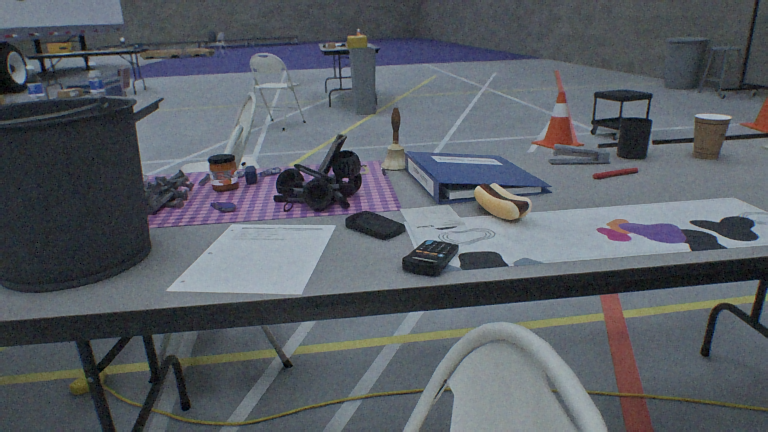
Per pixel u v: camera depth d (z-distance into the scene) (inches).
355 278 33.00
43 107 37.81
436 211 43.54
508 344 25.30
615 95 185.63
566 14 467.32
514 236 38.13
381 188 49.81
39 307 30.81
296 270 34.26
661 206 42.88
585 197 45.64
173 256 37.01
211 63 608.97
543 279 32.37
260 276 33.63
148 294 31.91
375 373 70.40
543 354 21.33
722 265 33.55
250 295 31.40
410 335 78.47
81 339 31.70
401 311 33.51
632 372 68.57
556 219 41.00
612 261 33.96
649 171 52.23
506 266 33.83
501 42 630.94
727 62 289.96
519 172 50.66
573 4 453.44
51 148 29.59
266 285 32.47
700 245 35.66
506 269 33.44
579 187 48.24
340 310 32.98
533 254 35.27
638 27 366.66
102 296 31.85
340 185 46.42
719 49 271.67
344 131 219.05
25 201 30.04
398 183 51.21
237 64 579.32
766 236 36.65
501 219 41.39
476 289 32.09
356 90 249.49
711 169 52.21
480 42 707.61
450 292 31.95
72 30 501.38
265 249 37.55
